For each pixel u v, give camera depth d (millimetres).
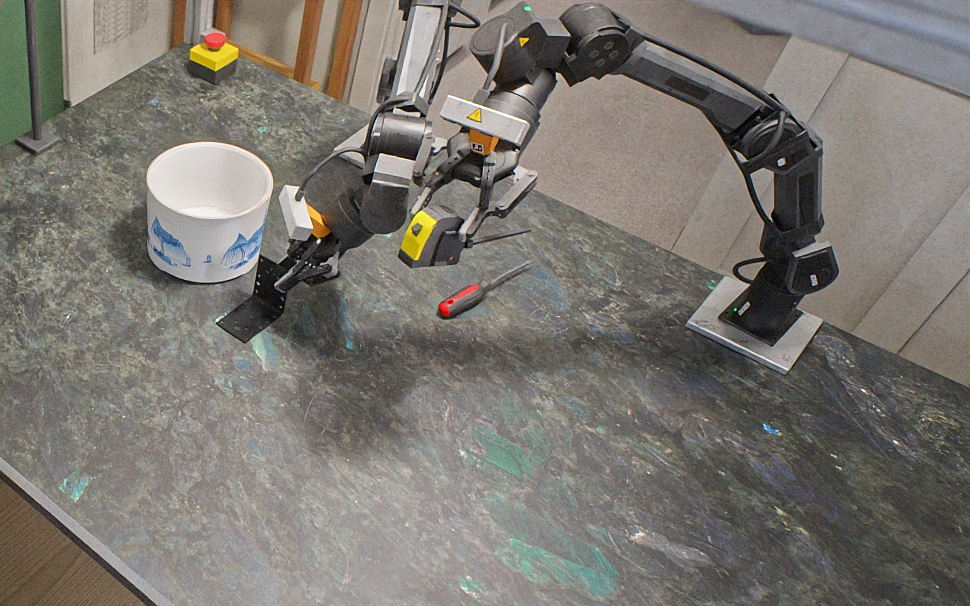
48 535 2225
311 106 1905
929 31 388
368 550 1231
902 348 2174
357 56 2950
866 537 1224
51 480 1317
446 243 1146
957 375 2111
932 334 2114
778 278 1385
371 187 1278
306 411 1386
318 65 3070
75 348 1482
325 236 1414
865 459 1304
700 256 2438
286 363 1449
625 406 1377
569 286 1544
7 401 1414
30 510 2272
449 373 1428
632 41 1093
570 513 1260
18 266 1612
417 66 1339
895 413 1356
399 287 1553
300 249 1473
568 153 3148
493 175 1130
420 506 1273
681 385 1400
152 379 1435
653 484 1286
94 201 1723
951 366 2112
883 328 2176
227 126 1867
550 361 1438
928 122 1947
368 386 1415
